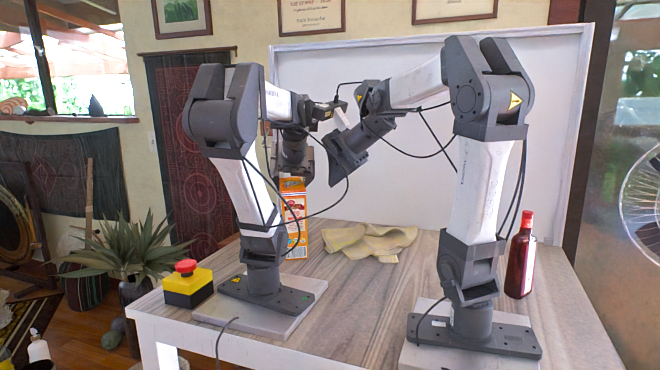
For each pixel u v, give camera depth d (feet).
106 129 7.162
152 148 6.854
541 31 2.912
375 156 3.685
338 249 3.162
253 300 2.308
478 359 1.808
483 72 1.584
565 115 3.030
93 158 7.553
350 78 3.589
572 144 3.017
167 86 6.329
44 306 7.644
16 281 8.761
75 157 7.726
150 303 2.436
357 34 4.976
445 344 1.894
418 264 2.930
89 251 5.573
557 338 2.035
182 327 2.238
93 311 7.479
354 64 3.543
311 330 2.131
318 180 3.974
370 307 2.351
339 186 3.903
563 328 2.120
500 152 1.658
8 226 8.221
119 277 8.157
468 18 4.398
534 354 1.797
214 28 5.785
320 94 3.737
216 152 1.821
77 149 7.663
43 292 8.244
